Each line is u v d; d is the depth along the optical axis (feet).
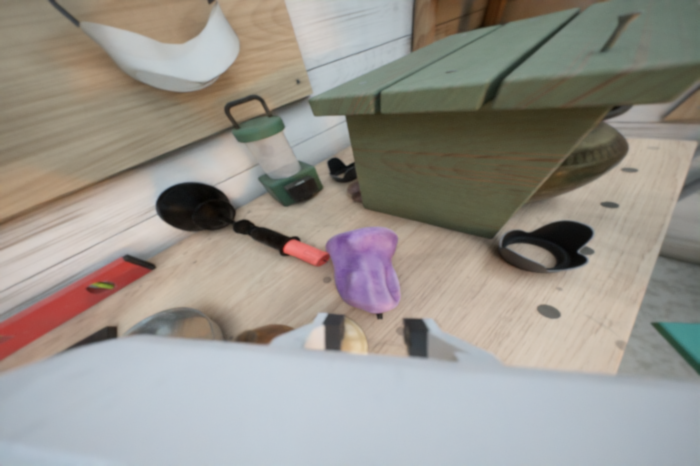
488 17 2.158
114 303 1.107
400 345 0.679
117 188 1.048
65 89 0.749
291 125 1.469
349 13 1.294
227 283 1.037
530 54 0.540
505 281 0.754
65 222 0.995
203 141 1.175
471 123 0.548
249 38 1.000
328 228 1.173
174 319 0.882
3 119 0.703
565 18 0.694
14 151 0.753
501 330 0.649
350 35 1.377
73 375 0.173
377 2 1.369
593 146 0.657
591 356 0.563
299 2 1.099
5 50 0.640
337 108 0.615
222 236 1.339
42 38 0.667
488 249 0.862
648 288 2.876
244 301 0.937
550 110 0.447
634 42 0.366
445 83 0.436
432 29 1.642
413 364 0.183
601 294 0.661
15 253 0.945
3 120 0.704
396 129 0.676
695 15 0.404
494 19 2.145
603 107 0.404
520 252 0.822
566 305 0.660
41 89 0.717
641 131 2.273
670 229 2.814
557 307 0.661
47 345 0.998
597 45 0.400
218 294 0.998
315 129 1.619
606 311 0.627
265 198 1.578
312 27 1.205
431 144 0.657
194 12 0.842
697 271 2.896
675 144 1.065
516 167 0.583
